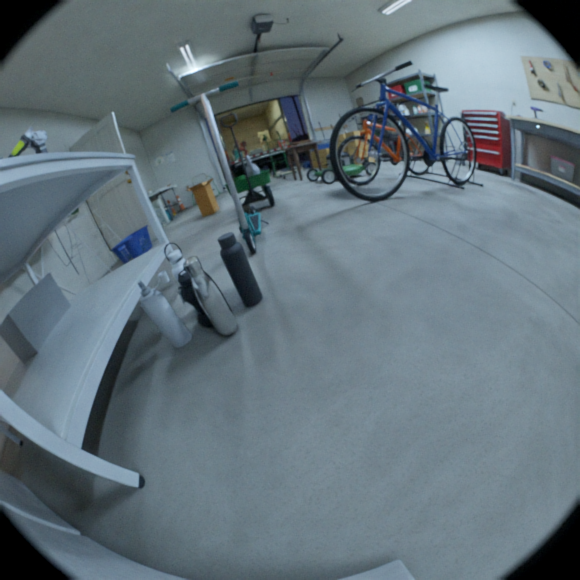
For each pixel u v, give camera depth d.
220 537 0.159
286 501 0.219
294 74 3.234
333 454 0.276
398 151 1.637
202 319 0.624
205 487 0.249
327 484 0.233
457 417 0.241
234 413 0.387
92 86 0.972
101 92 1.234
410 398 0.313
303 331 0.538
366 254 0.761
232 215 2.015
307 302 0.628
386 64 2.429
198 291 0.492
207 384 0.465
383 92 0.842
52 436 0.114
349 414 0.331
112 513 0.146
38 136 0.256
